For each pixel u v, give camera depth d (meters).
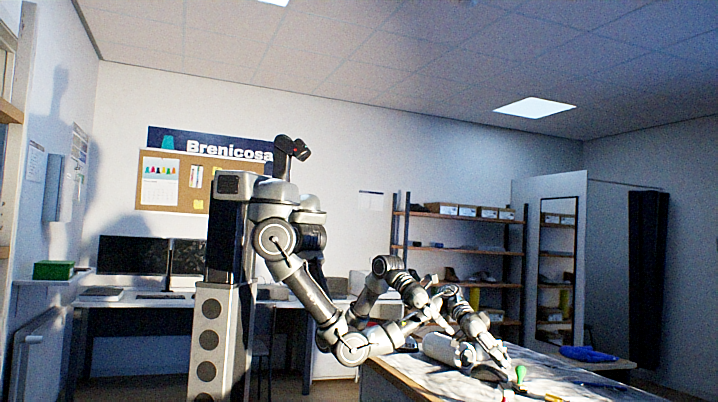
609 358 3.690
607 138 5.617
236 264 1.440
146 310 4.029
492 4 2.677
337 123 4.790
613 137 5.539
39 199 2.658
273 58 3.739
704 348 4.415
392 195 4.982
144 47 3.678
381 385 1.450
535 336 4.945
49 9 2.545
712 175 4.471
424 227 5.104
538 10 2.714
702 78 3.594
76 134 3.409
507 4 2.667
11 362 2.412
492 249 4.991
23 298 2.523
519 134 5.603
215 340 1.391
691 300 4.560
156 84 4.194
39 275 2.392
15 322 2.426
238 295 1.454
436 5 2.730
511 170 5.543
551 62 3.466
